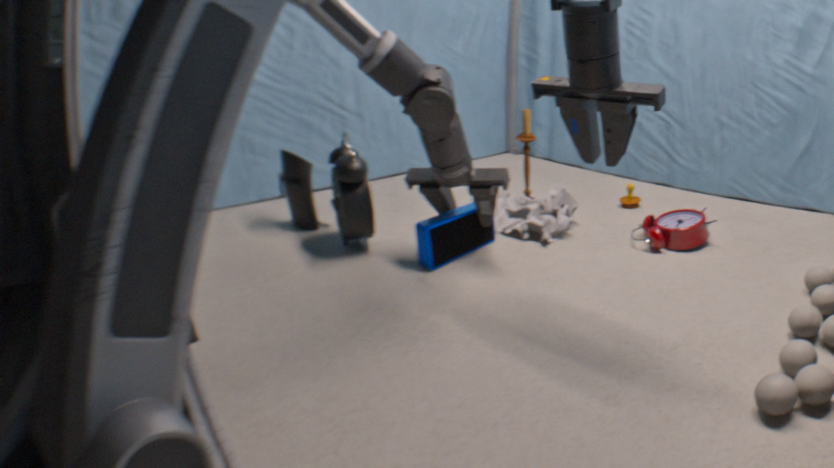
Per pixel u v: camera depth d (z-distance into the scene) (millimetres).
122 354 51
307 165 523
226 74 98
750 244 692
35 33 718
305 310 345
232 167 523
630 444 276
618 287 531
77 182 59
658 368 377
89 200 56
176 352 67
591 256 613
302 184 513
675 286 546
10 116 588
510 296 476
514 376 337
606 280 547
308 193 521
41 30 743
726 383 360
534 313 448
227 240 419
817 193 861
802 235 733
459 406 284
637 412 314
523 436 267
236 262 380
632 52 1024
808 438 288
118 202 60
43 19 748
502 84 1152
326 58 702
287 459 172
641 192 932
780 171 884
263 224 496
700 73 956
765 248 678
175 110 80
